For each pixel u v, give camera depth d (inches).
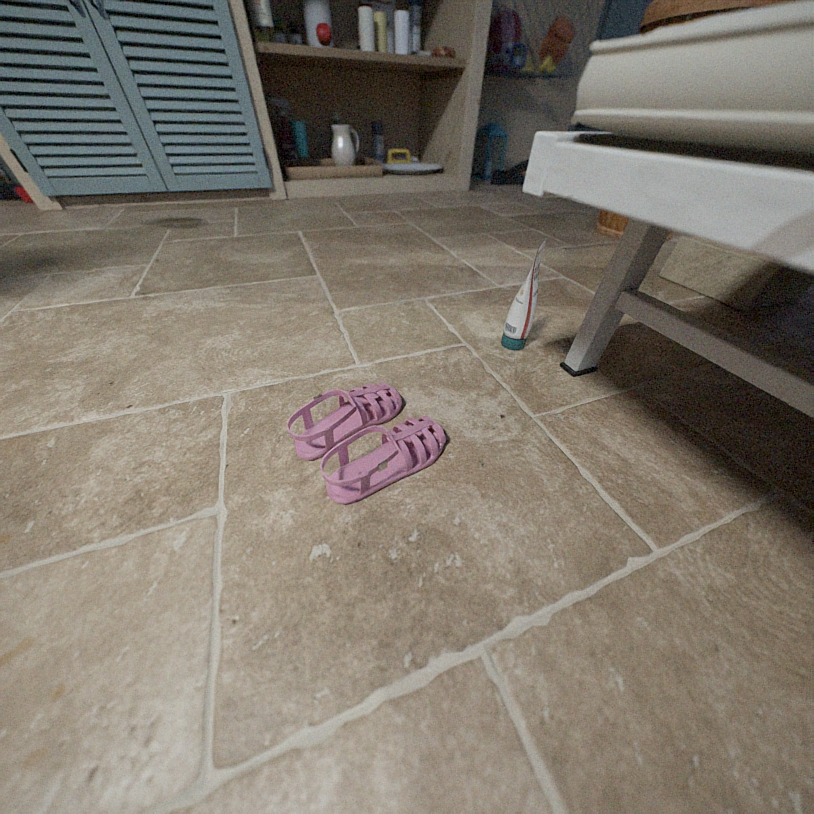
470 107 55.68
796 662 9.87
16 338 21.78
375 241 39.45
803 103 5.34
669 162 7.47
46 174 42.75
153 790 7.71
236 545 12.02
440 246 38.70
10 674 9.19
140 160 44.99
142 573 11.23
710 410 18.27
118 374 19.24
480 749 8.36
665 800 7.81
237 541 12.13
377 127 66.91
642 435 16.69
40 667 9.32
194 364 20.16
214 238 38.71
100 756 8.09
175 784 7.79
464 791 7.84
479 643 10.05
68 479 13.91
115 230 39.96
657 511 13.51
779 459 15.76
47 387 18.22
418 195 60.73
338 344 22.28
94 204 47.40
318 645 9.87
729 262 27.65
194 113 44.19
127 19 37.31
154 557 11.63
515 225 46.67
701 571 11.77
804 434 17.07
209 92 43.33
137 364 20.01
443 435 15.22
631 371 20.85
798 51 5.24
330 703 8.92
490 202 57.79
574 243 40.99
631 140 9.31
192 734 8.41
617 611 10.75
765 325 25.99
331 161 65.33
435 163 69.59
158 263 32.39
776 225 6.12
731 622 10.60
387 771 8.04
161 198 49.62
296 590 10.97
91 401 17.48
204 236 39.15
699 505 13.77
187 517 12.82
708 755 8.38
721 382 20.24
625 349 22.78
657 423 17.37
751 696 9.26
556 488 14.21
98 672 9.27
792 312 27.89
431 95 64.59
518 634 10.25
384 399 16.38
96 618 10.23
